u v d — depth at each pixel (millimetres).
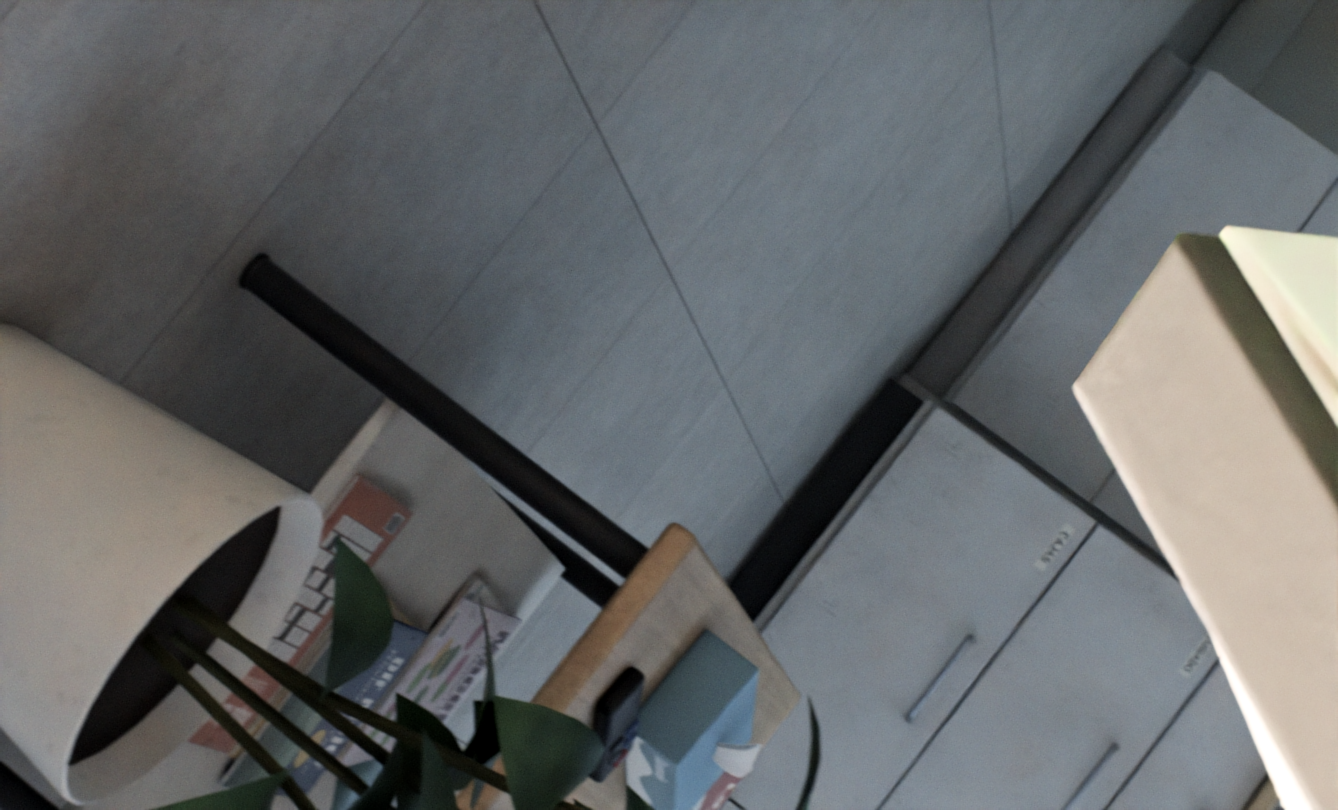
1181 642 5329
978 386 5575
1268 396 107
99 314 2699
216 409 3052
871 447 5538
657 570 2764
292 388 3185
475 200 3285
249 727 3103
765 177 4125
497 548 3437
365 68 2841
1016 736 5332
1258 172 5589
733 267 4267
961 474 5430
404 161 3056
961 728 5345
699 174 3876
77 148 2476
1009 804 5311
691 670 3013
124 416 2484
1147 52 5651
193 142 2642
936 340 5666
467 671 3609
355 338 2871
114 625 2378
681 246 4004
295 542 2602
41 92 2372
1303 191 5573
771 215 4263
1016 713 5339
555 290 3692
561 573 3729
